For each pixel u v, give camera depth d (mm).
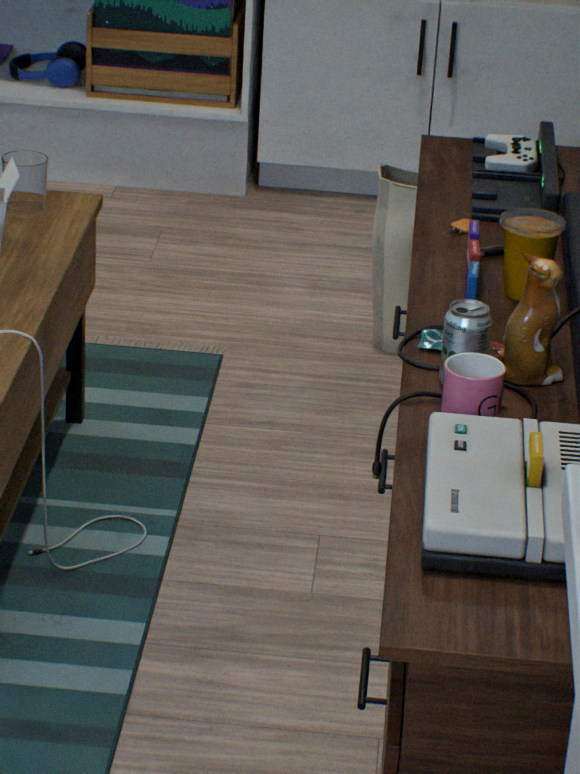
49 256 3186
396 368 3887
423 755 2255
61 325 3200
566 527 1534
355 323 4067
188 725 2805
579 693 1334
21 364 2836
